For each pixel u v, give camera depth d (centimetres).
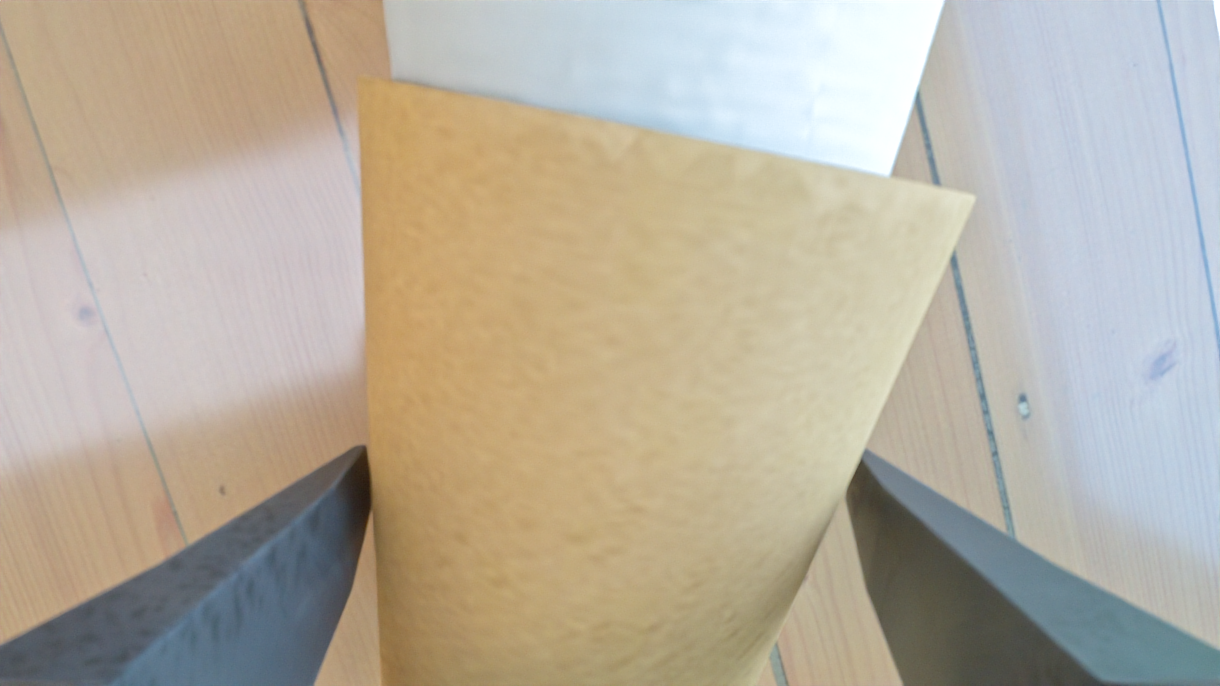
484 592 9.8
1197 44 16.2
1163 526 17.5
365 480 12.2
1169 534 17.5
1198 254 16.8
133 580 8.5
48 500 15.9
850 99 9.0
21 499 15.9
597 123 7.5
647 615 9.6
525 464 9.0
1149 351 17.0
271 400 15.9
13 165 15.0
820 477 9.9
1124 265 16.7
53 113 15.0
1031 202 16.4
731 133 8.6
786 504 9.7
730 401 8.6
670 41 8.1
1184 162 16.5
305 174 15.4
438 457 9.5
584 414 8.6
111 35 14.9
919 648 10.2
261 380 15.9
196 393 15.8
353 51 15.2
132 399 15.8
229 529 9.6
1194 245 16.7
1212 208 16.6
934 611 9.8
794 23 8.3
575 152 7.6
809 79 8.6
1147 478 17.3
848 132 9.2
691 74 8.3
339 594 11.2
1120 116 16.3
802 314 8.4
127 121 15.1
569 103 8.5
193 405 15.8
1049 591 8.4
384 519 10.9
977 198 16.3
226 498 16.1
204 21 14.9
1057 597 8.3
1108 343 16.9
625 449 8.7
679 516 9.1
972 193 16.3
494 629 9.9
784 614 11.4
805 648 17.3
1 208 15.1
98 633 7.5
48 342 15.5
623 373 8.4
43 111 15.0
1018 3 15.9
